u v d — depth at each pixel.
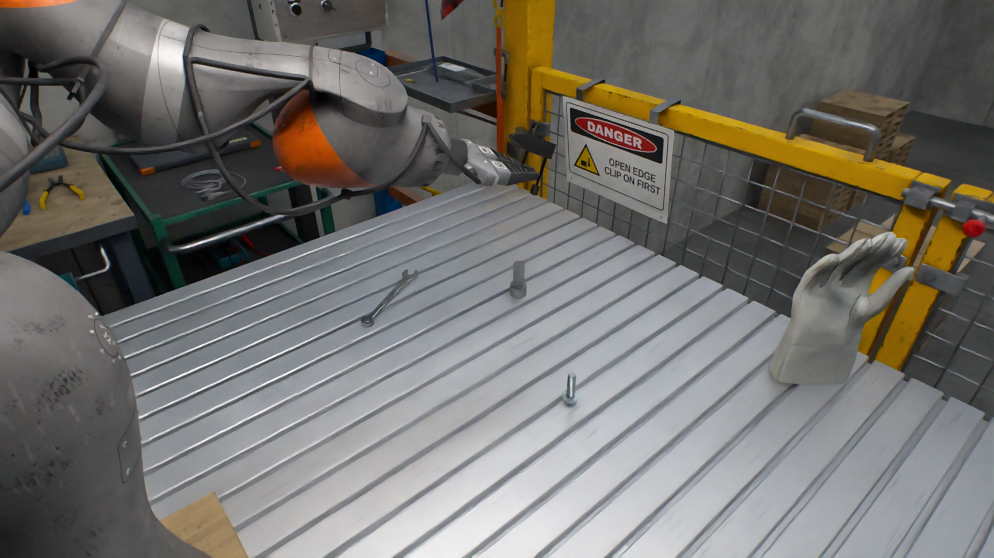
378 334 0.962
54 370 0.331
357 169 0.696
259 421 0.810
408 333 0.963
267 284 1.089
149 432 0.796
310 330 0.973
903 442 0.767
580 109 1.320
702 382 0.862
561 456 0.755
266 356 0.920
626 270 1.119
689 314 0.998
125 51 0.571
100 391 0.360
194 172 1.523
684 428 0.792
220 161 0.594
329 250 1.183
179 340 0.955
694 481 0.735
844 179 0.966
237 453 0.765
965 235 0.865
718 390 0.849
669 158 1.192
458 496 0.708
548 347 0.931
